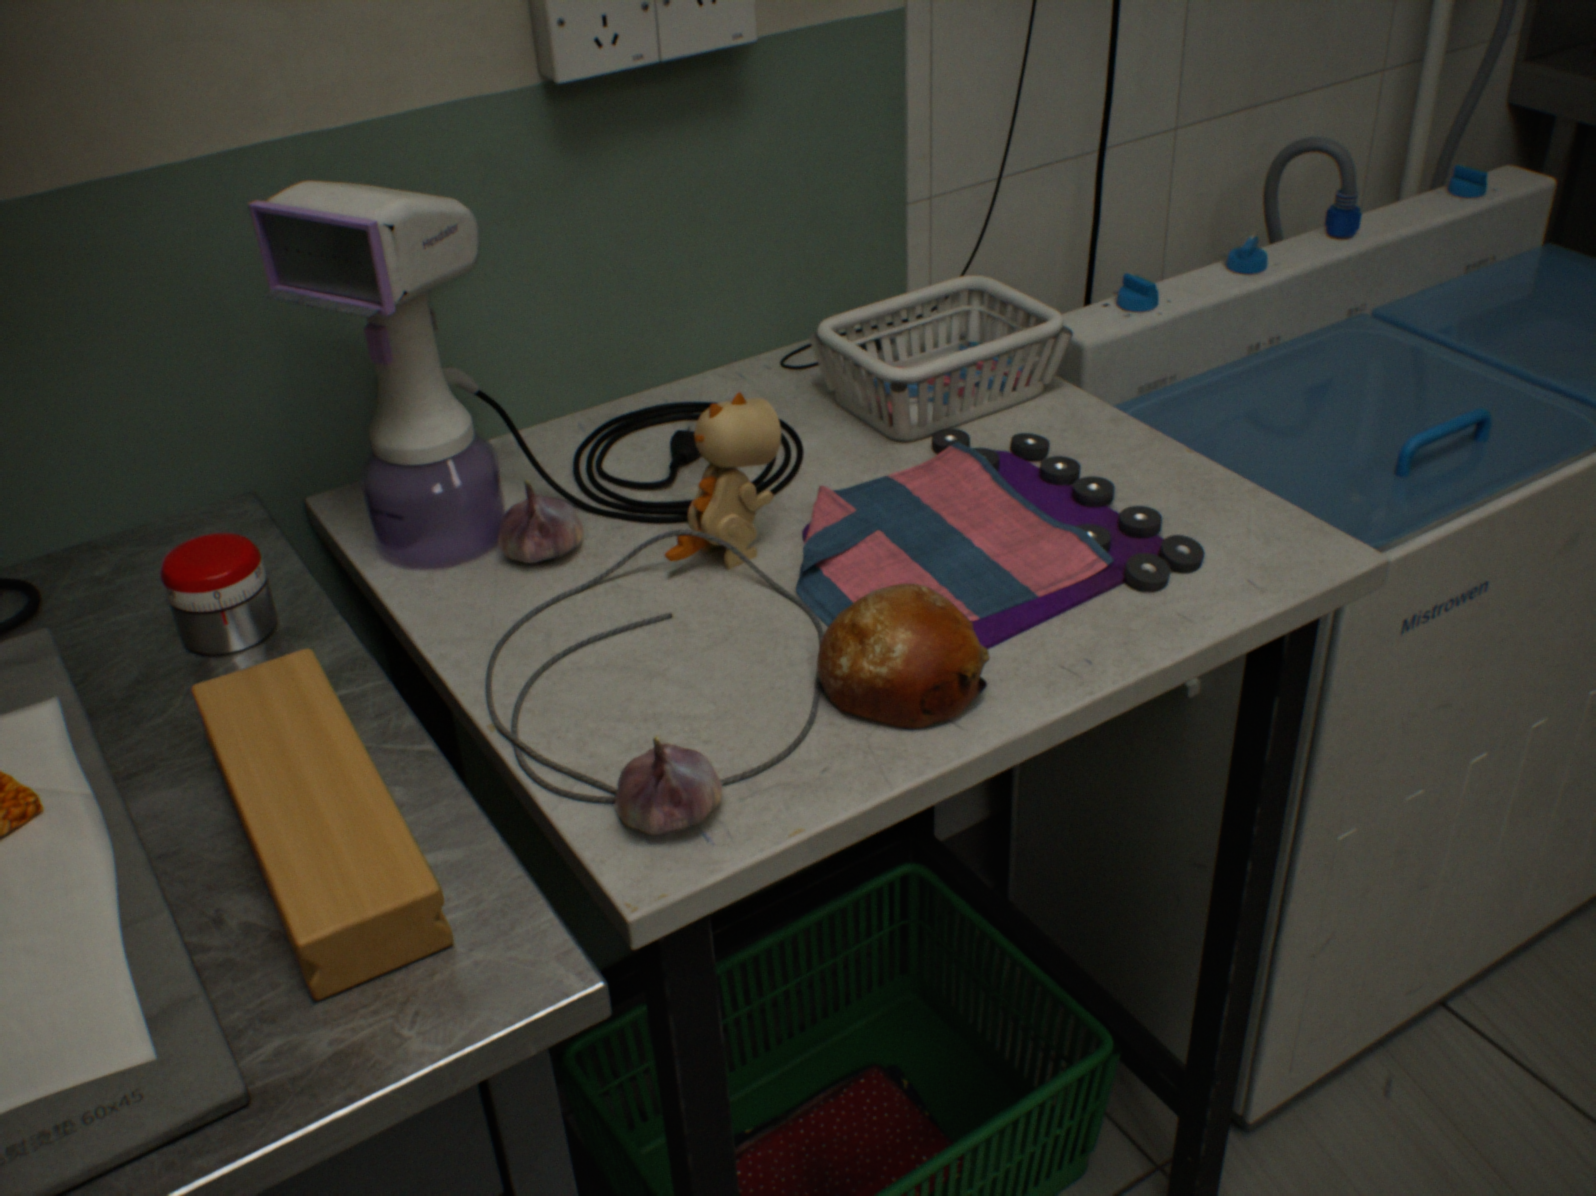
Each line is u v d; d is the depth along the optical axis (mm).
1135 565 1066
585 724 970
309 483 1216
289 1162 708
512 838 1503
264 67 1057
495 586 1102
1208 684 1402
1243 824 1225
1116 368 1420
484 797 1460
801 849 882
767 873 875
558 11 1114
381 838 801
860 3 1287
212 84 1044
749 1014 1773
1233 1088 1414
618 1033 1717
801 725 960
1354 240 1548
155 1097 709
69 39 986
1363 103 1677
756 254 1345
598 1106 1437
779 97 1286
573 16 1122
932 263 1452
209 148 1062
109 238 1053
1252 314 1490
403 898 765
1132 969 1674
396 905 762
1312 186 1694
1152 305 1430
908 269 1440
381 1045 743
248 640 1012
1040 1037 1584
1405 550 1237
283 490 1207
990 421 1271
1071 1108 1477
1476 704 1426
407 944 777
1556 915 1786
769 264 1357
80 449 1108
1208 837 1479
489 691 995
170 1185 685
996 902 1660
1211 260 1661
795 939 1812
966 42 1358
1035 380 1286
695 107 1248
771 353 1393
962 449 1207
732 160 1289
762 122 1288
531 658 1029
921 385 1207
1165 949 1607
